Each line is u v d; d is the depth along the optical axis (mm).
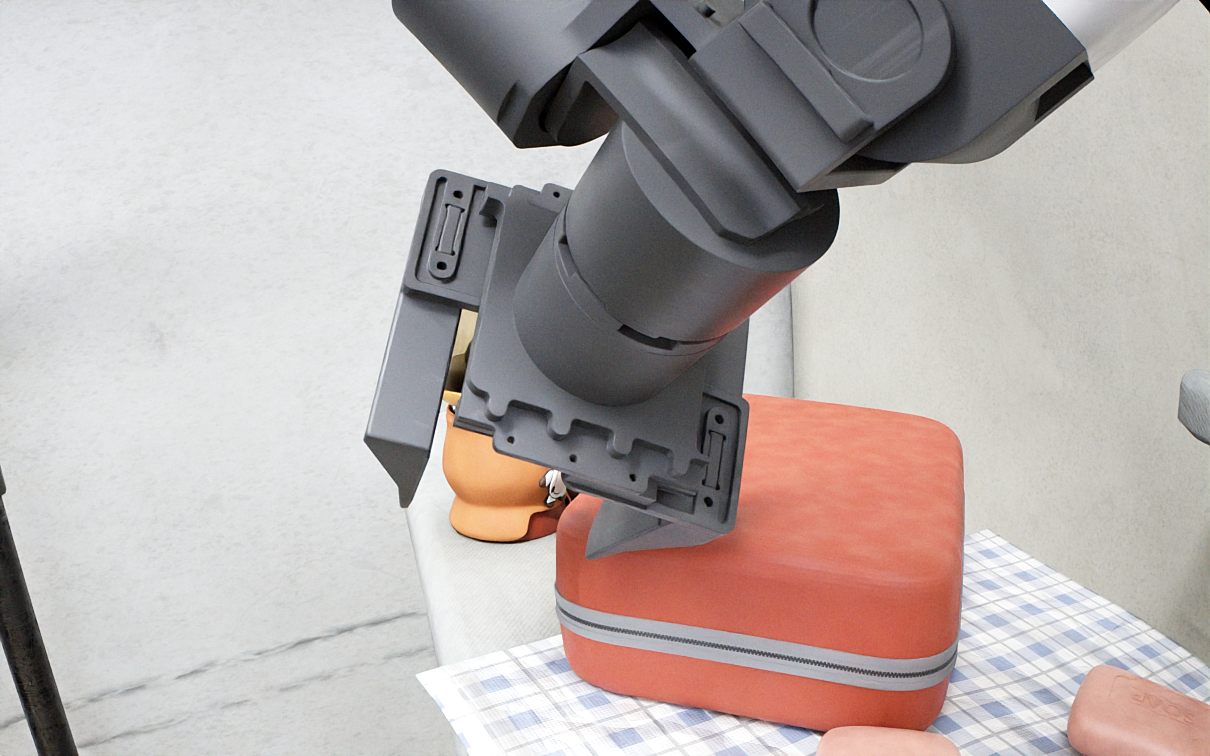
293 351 909
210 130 782
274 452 956
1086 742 351
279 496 979
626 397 289
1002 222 645
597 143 862
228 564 1001
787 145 160
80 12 692
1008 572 504
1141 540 619
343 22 752
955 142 141
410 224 871
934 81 131
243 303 874
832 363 965
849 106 143
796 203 185
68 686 1021
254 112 782
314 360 919
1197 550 559
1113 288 555
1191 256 460
